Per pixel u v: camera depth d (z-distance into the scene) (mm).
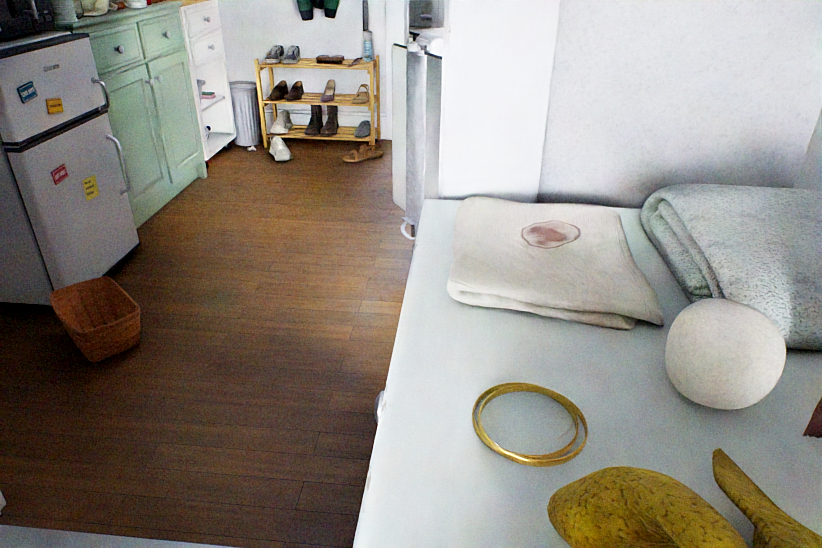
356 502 1375
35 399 1669
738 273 422
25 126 1759
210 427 1580
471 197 586
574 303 426
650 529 239
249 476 1438
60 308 1910
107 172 2176
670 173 681
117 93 2337
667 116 650
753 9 590
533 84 625
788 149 655
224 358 1839
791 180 671
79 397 1678
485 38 607
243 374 1773
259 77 3476
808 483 313
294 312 2069
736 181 678
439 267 515
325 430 1575
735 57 614
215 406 1651
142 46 2508
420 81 1834
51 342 1903
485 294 448
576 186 700
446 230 580
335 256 2435
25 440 1533
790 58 609
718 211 497
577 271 491
